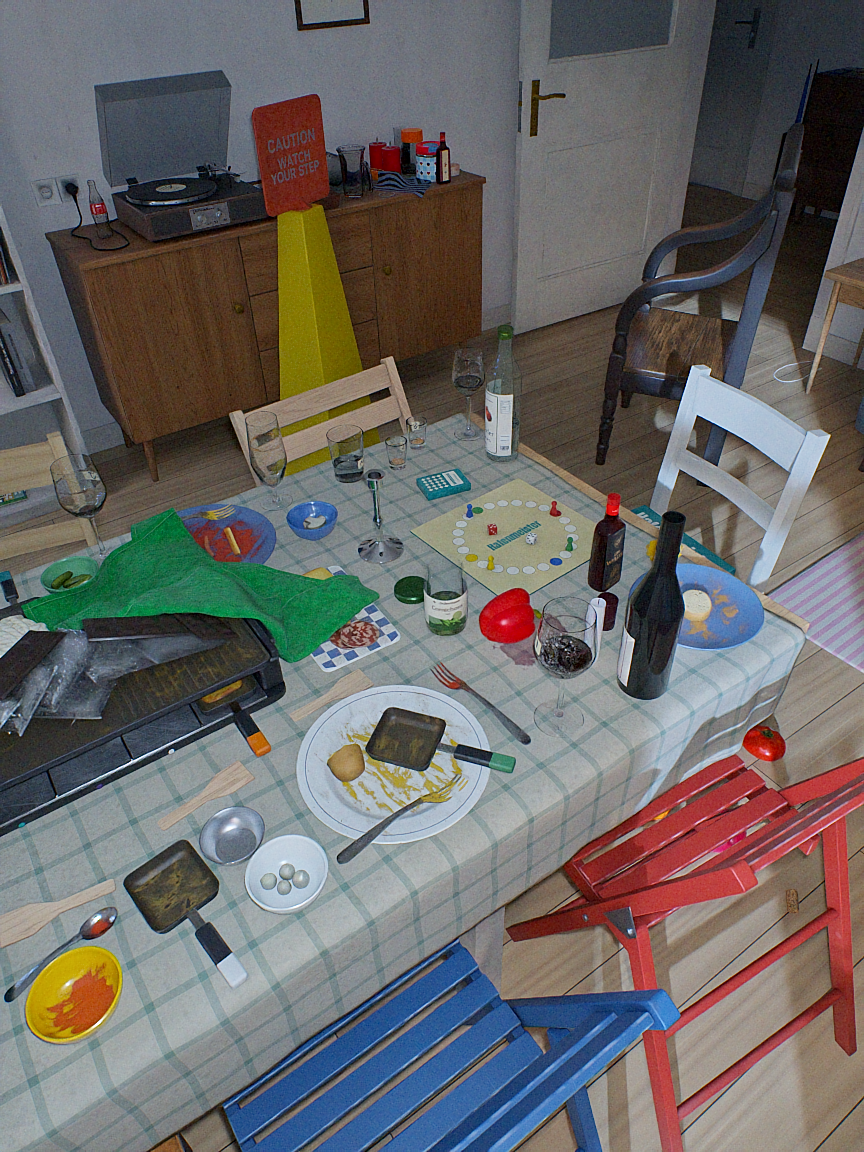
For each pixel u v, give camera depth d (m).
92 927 0.916
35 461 1.647
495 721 1.133
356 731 1.117
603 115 3.621
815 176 5.026
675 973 1.584
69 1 2.498
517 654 1.235
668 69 3.680
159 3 2.632
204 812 1.032
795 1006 1.529
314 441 1.850
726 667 1.193
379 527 1.417
